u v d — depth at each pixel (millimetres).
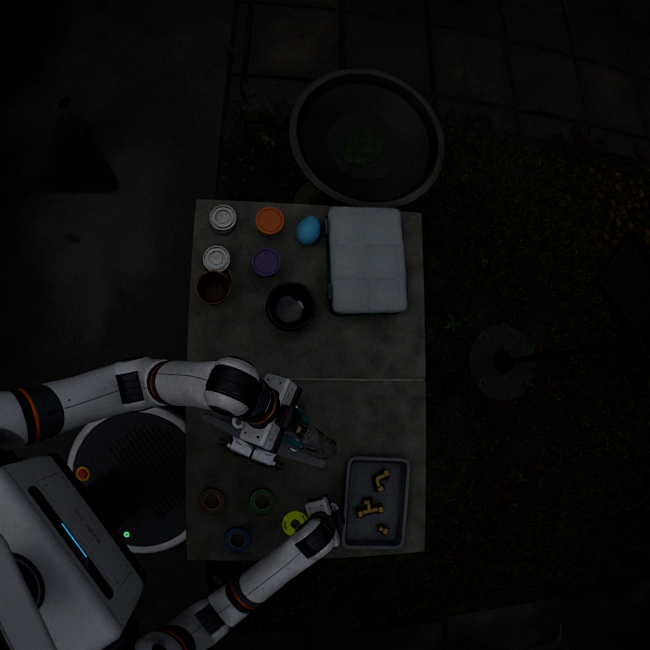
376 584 1987
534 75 2515
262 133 2177
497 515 2123
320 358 1276
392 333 1318
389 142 1576
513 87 2477
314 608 1928
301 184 2179
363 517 1234
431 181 1500
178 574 1853
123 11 2151
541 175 2395
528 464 2183
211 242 1268
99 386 831
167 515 1646
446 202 2276
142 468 1653
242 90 2200
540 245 2353
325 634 1920
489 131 2395
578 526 2186
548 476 2193
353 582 1972
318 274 1306
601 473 2240
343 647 1922
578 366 2299
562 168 2443
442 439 2128
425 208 2264
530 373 2240
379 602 1977
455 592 2036
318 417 1254
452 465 2117
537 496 2169
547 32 2592
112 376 863
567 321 2302
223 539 1168
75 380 809
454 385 2172
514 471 2166
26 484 633
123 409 878
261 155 2166
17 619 415
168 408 1832
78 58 2078
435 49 2419
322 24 2323
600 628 2133
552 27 2608
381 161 1560
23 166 1966
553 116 2498
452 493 2101
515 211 2354
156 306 1994
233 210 1247
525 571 2108
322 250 1317
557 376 2270
